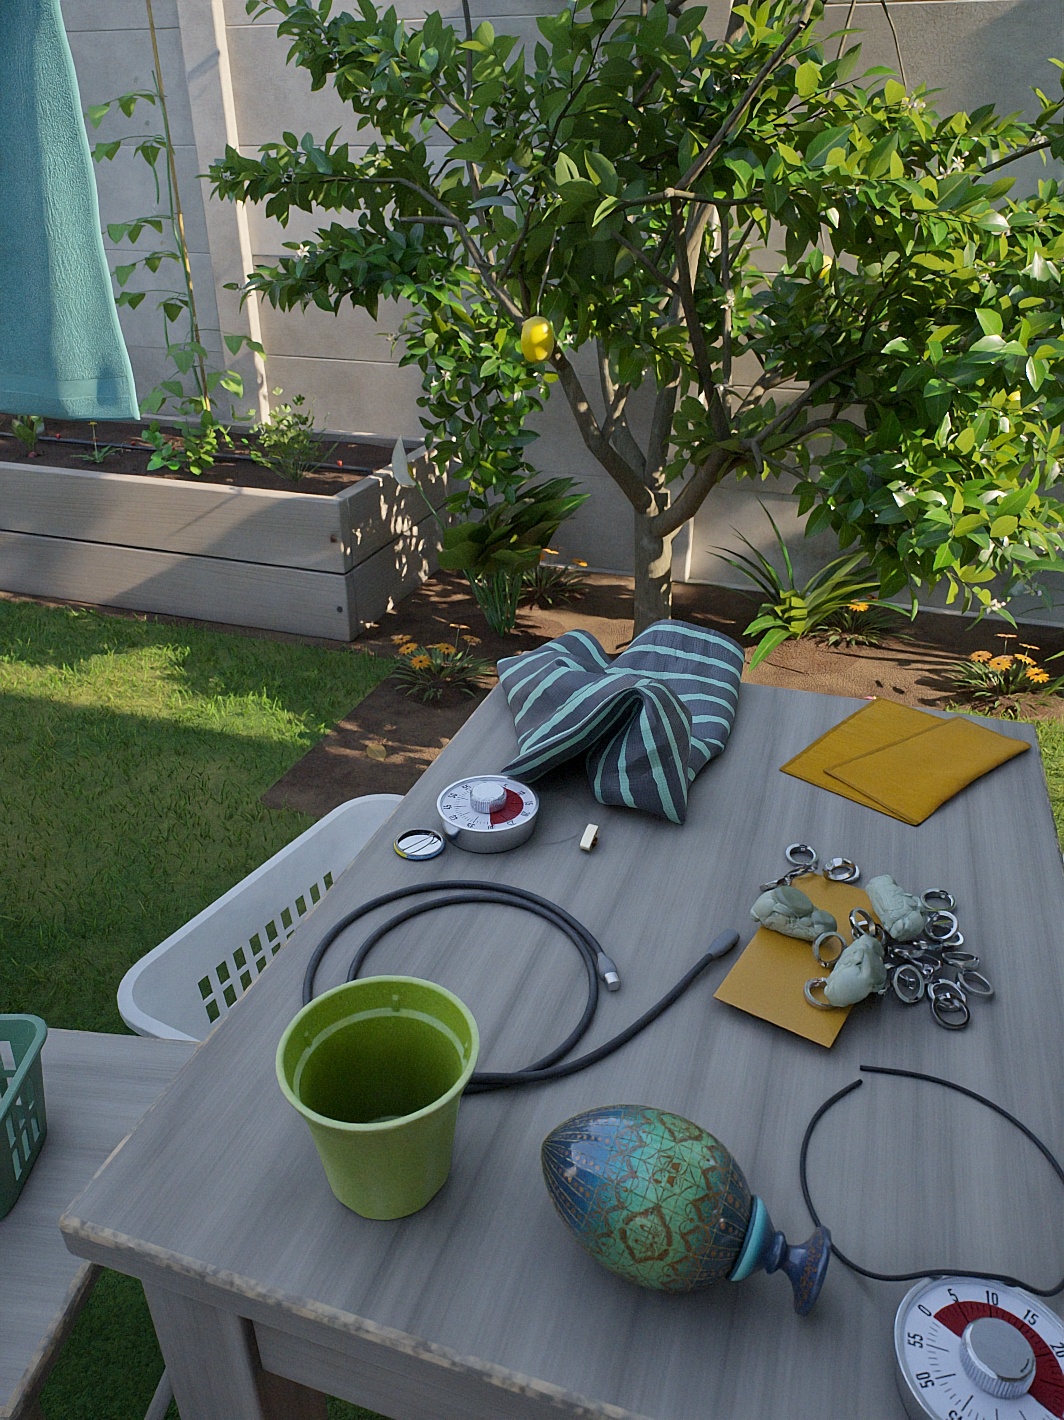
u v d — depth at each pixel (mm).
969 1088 564
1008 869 741
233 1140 531
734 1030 601
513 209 3000
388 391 3383
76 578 3094
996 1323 416
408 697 2585
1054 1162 519
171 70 3134
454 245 2451
